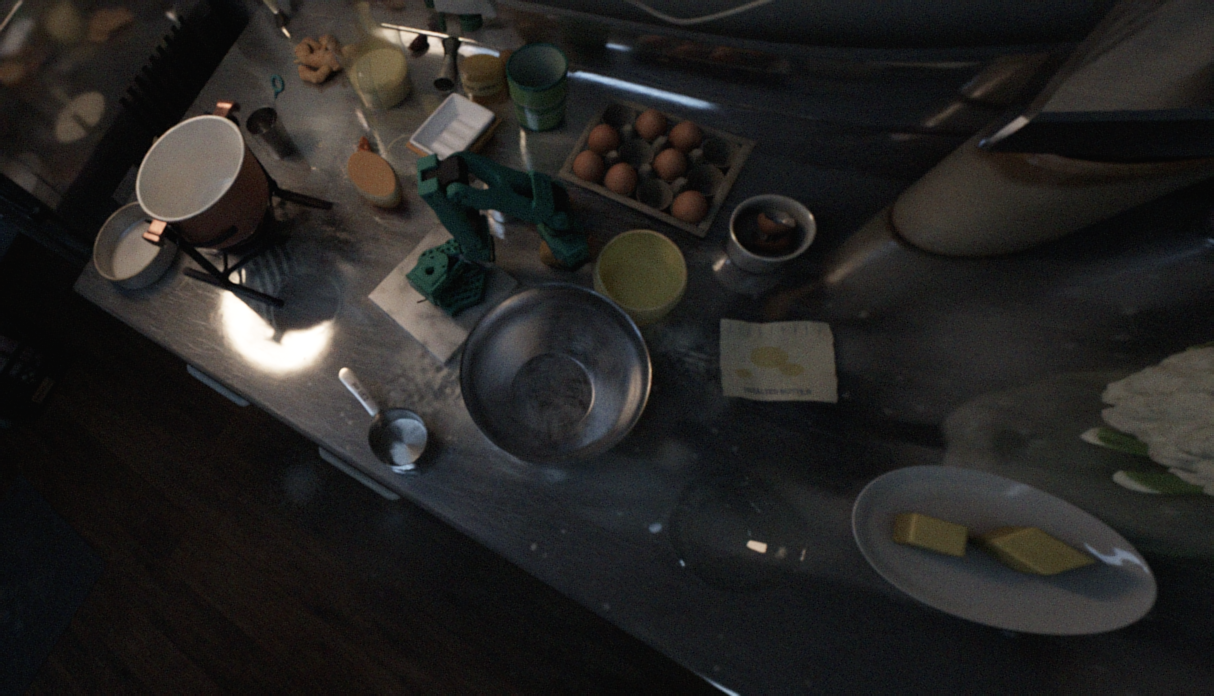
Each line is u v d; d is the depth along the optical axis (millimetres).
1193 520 486
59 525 2180
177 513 1981
